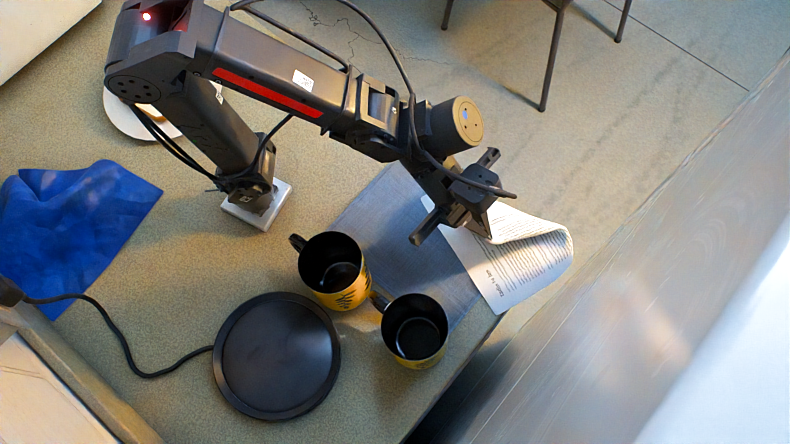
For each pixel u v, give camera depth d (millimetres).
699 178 433
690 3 2169
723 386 156
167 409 849
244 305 877
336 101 640
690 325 187
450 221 776
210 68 571
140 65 545
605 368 256
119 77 565
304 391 840
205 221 944
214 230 938
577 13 2159
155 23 581
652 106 2029
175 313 895
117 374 866
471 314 890
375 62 2098
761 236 185
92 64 1044
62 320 893
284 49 609
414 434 1687
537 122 2013
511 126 2008
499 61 2094
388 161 722
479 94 2051
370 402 850
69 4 1015
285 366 852
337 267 909
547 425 282
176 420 844
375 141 676
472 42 2122
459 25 2146
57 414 682
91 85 1029
